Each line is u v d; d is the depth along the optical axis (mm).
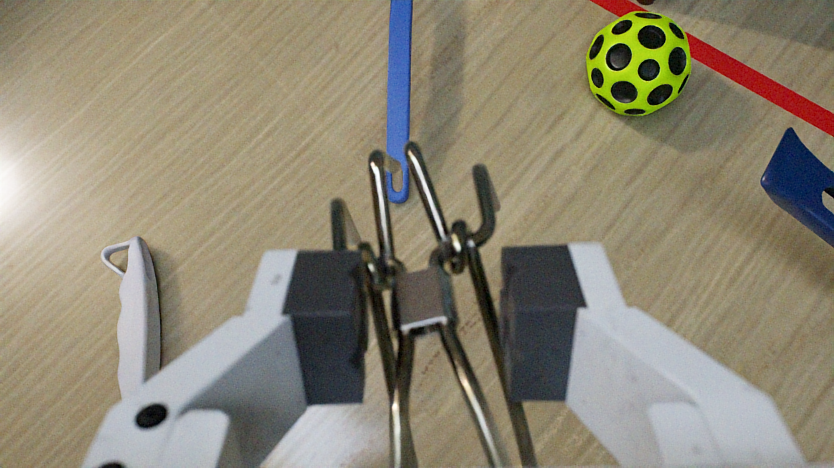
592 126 442
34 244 432
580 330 89
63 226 434
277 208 433
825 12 461
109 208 437
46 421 399
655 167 432
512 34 464
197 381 78
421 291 103
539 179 433
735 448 68
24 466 392
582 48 459
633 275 412
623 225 422
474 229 424
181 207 435
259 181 439
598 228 422
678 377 76
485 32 465
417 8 473
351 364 94
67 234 433
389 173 420
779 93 444
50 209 438
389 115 419
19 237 433
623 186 429
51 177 445
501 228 424
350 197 433
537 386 97
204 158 445
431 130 445
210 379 78
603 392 88
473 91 453
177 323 413
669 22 400
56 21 480
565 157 436
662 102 409
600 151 437
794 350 396
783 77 448
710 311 404
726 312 404
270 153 444
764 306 404
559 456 383
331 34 469
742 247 415
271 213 432
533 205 428
